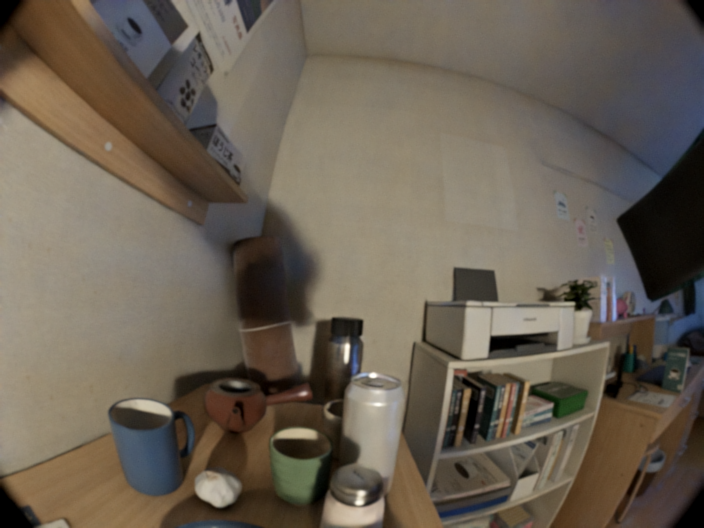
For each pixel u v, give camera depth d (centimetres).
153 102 17.3
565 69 77.4
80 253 18.1
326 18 82.5
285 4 59.8
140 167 26.1
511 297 84.7
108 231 22.9
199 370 47.2
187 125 36.5
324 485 18.1
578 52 62.4
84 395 15.5
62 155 12.9
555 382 71.1
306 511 16.1
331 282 84.3
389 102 100.1
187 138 25.1
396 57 105.2
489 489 44.7
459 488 47.4
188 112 26.7
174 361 38.2
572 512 32.9
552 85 92.7
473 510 42.3
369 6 74.7
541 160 97.9
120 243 25.5
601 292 65.5
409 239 87.8
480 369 76.1
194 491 14.5
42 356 10.5
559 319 51.0
